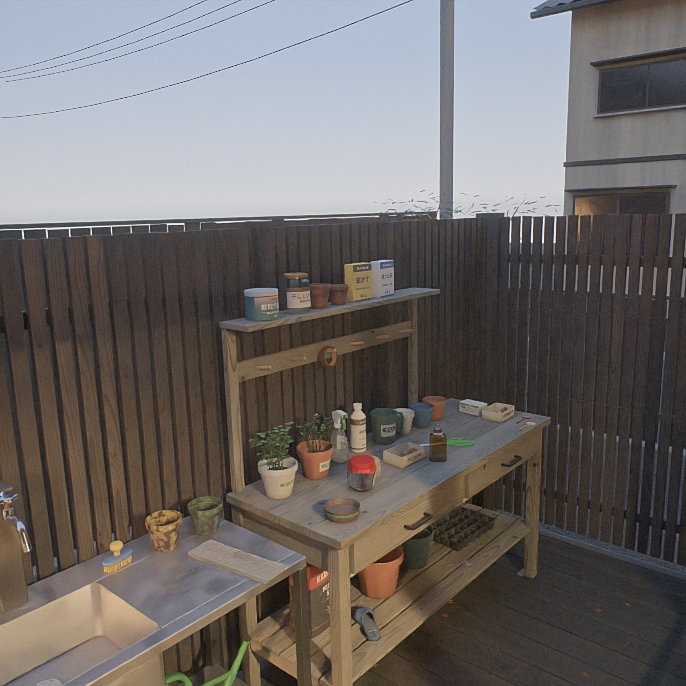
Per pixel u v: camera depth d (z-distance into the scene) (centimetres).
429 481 236.5
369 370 292.6
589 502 345.3
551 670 254.9
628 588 307.9
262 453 248.3
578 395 337.0
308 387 263.4
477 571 277.2
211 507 210.6
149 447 209.7
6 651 163.9
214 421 228.7
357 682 251.3
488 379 368.1
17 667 166.5
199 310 218.5
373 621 242.4
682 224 291.4
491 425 295.5
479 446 269.8
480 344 367.7
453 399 337.4
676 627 278.7
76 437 190.3
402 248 302.3
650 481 320.0
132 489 206.5
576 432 341.1
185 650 230.3
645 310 307.9
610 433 329.1
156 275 204.4
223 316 226.3
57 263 180.3
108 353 195.1
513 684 248.7
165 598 171.9
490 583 315.1
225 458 234.3
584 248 322.2
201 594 173.2
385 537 214.2
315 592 233.4
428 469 247.4
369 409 295.8
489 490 380.2
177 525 194.6
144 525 211.4
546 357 345.1
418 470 246.7
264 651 235.8
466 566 281.3
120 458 202.2
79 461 191.8
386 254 293.6
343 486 234.2
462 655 264.9
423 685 248.7
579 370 334.4
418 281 314.5
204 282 218.8
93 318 191.1
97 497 197.7
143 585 178.2
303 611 192.7
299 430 239.3
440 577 273.4
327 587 238.5
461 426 295.2
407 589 265.4
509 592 307.3
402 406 315.8
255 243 233.6
